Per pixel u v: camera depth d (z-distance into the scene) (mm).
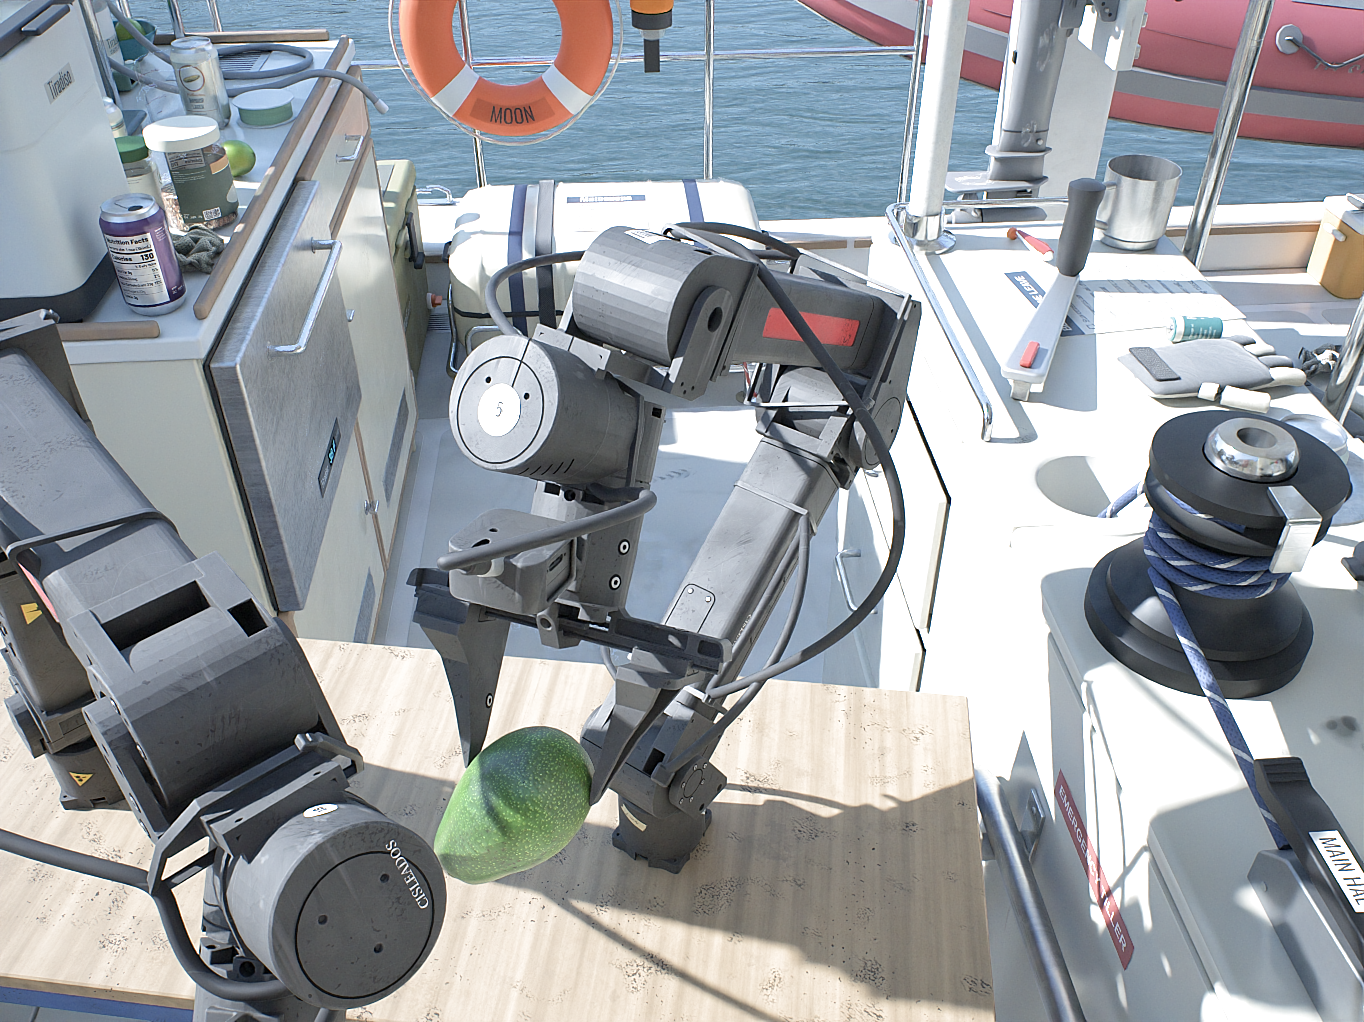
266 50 2091
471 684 608
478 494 2558
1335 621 884
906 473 1273
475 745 618
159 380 1312
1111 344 1214
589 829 854
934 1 1245
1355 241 3141
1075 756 861
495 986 757
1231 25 3200
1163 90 3252
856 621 641
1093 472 1067
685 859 828
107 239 1262
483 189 2933
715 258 571
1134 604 845
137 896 812
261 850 405
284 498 1478
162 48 2116
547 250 2660
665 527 2462
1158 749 787
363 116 2186
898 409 806
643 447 586
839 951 775
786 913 798
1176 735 797
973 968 765
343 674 979
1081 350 1205
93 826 859
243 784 420
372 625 2062
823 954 774
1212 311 1265
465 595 519
